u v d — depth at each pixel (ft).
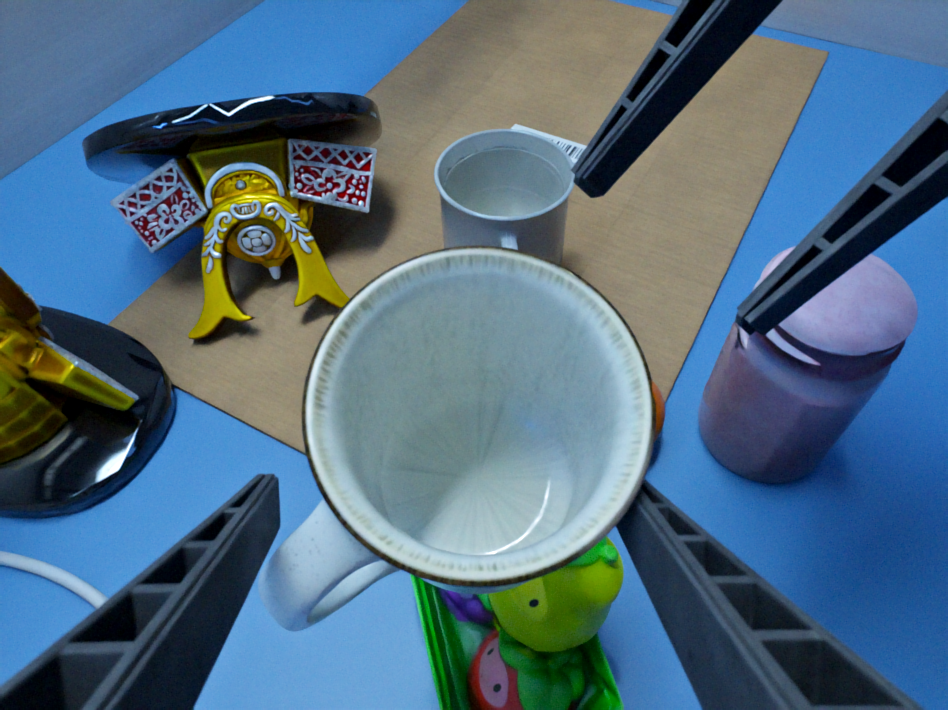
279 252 1.626
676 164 1.944
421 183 1.914
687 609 0.383
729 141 2.001
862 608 1.225
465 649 1.073
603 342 0.530
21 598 1.261
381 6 2.531
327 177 1.598
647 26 2.389
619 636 1.202
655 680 1.159
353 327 0.526
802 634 0.322
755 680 0.299
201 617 0.370
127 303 1.684
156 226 1.565
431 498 0.766
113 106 2.178
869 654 1.180
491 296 0.574
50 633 1.223
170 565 0.396
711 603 0.353
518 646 1.008
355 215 1.840
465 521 0.757
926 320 1.610
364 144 1.777
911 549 1.287
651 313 1.619
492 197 1.668
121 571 1.286
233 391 1.507
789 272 0.499
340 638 1.207
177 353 1.572
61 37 1.974
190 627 0.355
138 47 2.194
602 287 1.671
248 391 1.506
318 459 0.480
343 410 0.532
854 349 1.024
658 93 0.586
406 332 0.595
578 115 2.090
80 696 0.311
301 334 1.599
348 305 0.522
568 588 0.904
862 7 2.221
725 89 2.156
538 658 1.003
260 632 1.216
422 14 2.492
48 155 2.034
